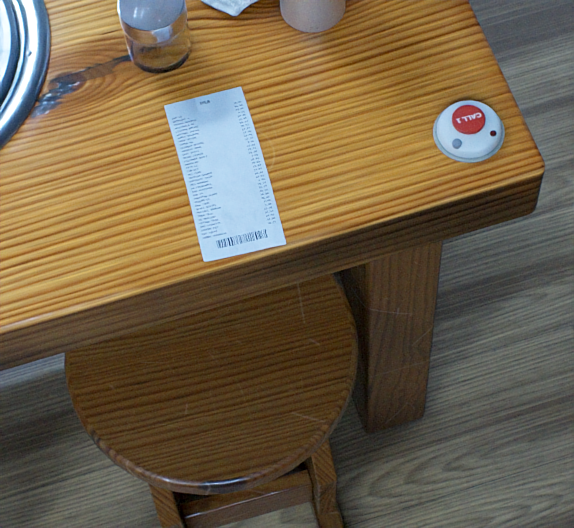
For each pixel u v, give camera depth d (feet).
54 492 6.348
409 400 6.164
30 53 4.536
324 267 4.377
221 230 4.217
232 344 5.055
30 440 6.472
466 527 6.171
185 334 5.083
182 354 5.047
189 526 5.900
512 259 6.776
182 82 4.480
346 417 6.441
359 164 4.302
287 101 4.425
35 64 4.517
